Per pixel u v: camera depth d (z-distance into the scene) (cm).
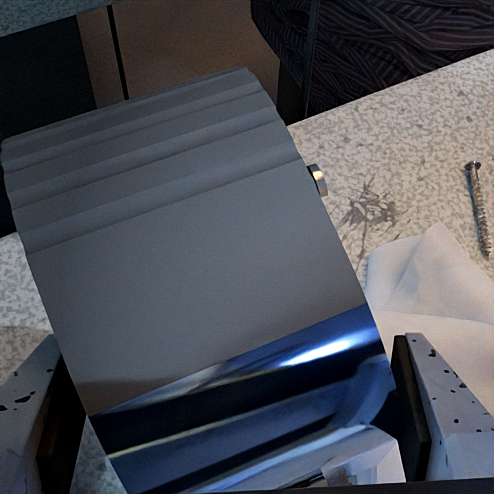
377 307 32.8
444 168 38.5
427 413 13.0
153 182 11.9
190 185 12.0
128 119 12.8
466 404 12.9
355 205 36.3
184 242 11.6
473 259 36.7
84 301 11.1
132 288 11.3
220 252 11.7
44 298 11.0
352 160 37.3
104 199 11.7
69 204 11.6
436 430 12.4
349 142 37.7
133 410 11.1
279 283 11.8
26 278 31.0
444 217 37.3
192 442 11.5
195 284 11.5
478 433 11.6
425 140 38.9
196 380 11.3
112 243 11.4
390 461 27.9
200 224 11.8
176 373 11.2
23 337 30.0
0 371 29.2
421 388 13.5
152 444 11.2
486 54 42.6
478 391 27.6
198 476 11.8
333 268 12.0
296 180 12.3
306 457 12.7
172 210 11.7
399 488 9.3
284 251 11.9
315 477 13.8
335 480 17.5
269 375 11.7
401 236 36.2
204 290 11.5
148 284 11.4
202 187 12.0
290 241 12.0
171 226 11.7
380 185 37.1
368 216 36.2
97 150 12.2
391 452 27.8
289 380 11.8
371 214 36.3
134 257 11.4
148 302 11.3
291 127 37.4
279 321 11.7
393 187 37.2
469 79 41.3
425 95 40.1
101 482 28.5
